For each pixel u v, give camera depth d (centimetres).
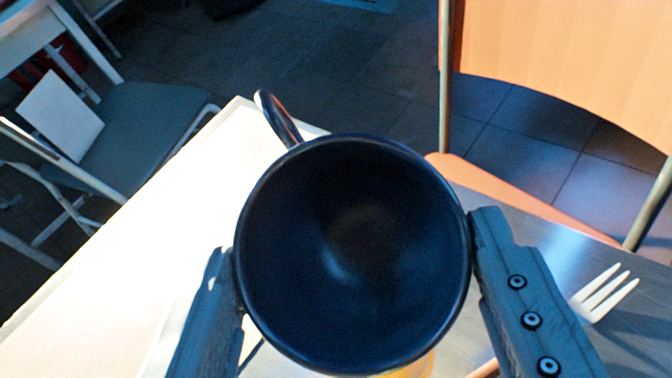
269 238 18.7
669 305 35.4
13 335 51.9
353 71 183.1
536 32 61.0
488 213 14.4
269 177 15.9
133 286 51.3
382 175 21.0
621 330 35.2
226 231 52.4
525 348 10.3
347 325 19.8
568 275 38.9
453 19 67.0
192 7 259.3
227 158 60.0
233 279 16.0
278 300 17.8
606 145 130.3
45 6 124.5
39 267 165.0
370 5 209.0
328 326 19.1
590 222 117.9
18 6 119.7
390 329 18.8
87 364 46.7
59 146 115.3
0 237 137.5
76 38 133.2
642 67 52.5
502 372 12.4
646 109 54.6
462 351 37.5
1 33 115.8
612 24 52.8
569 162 130.3
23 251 144.4
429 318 16.3
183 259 51.7
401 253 21.7
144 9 276.0
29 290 159.4
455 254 15.9
